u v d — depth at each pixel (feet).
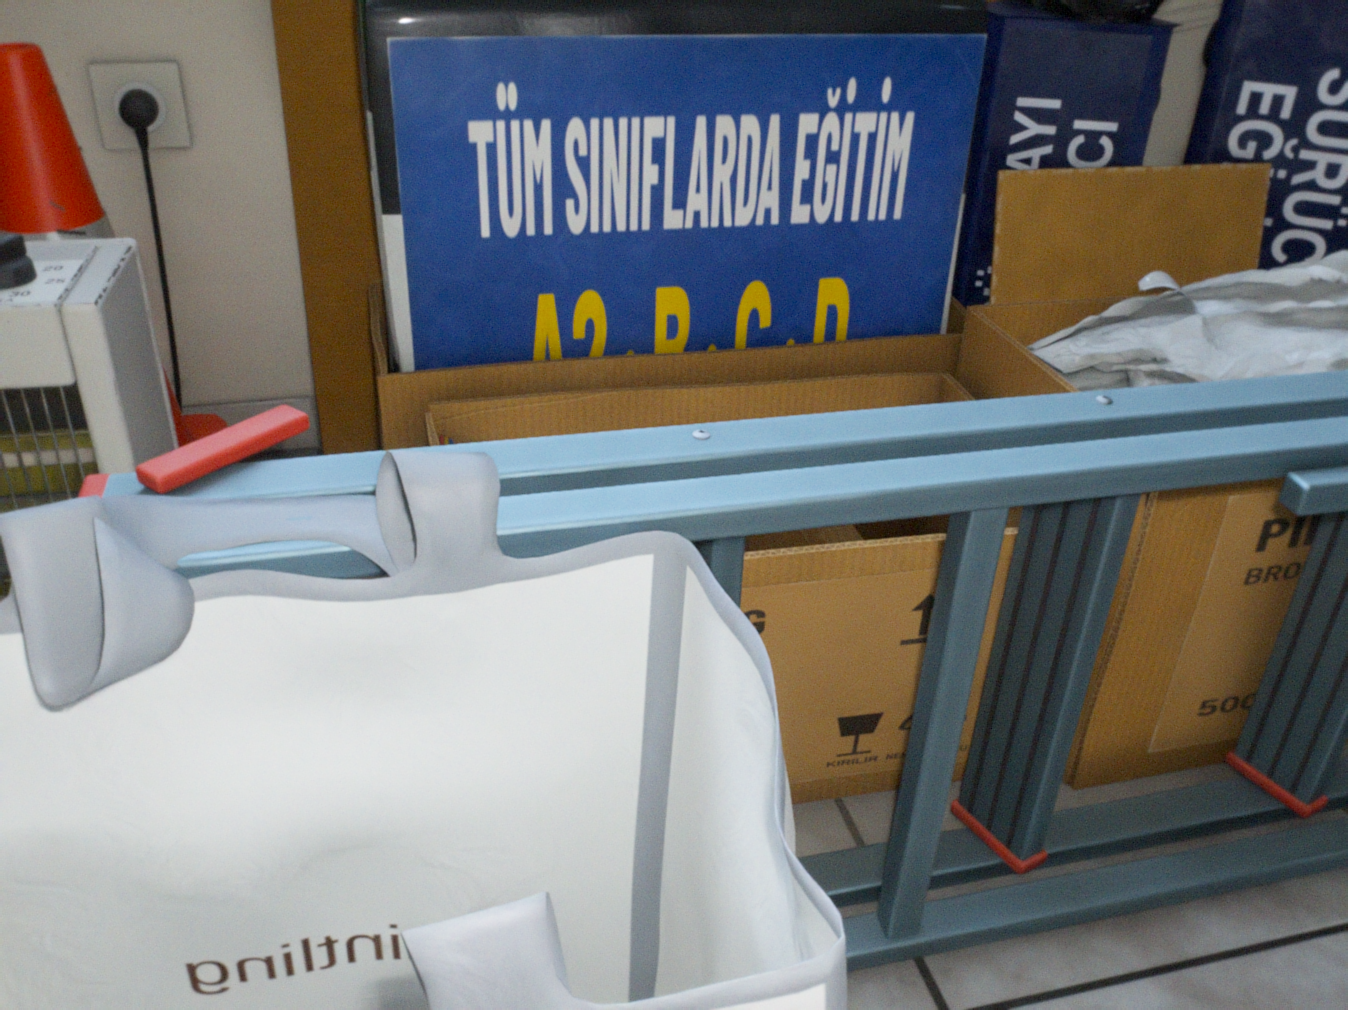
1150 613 2.797
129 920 1.834
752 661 1.570
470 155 2.955
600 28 2.896
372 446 4.207
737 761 1.607
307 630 1.659
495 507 1.628
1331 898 2.788
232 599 1.626
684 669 1.837
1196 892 2.751
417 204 2.985
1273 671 2.902
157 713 1.659
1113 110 3.566
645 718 1.945
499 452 1.980
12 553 1.442
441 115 2.888
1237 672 2.992
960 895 2.687
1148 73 3.504
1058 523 2.371
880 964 2.579
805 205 3.248
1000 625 2.595
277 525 1.758
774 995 1.100
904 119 3.191
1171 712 3.009
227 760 1.714
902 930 2.562
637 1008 1.085
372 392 4.141
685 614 1.803
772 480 1.930
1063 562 2.385
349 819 1.807
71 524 1.498
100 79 3.691
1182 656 2.907
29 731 1.594
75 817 1.676
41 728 1.596
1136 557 2.711
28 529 1.459
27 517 1.462
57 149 3.157
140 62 3.703
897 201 3.310
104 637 1.554
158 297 4.110
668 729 1.936
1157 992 2.549
